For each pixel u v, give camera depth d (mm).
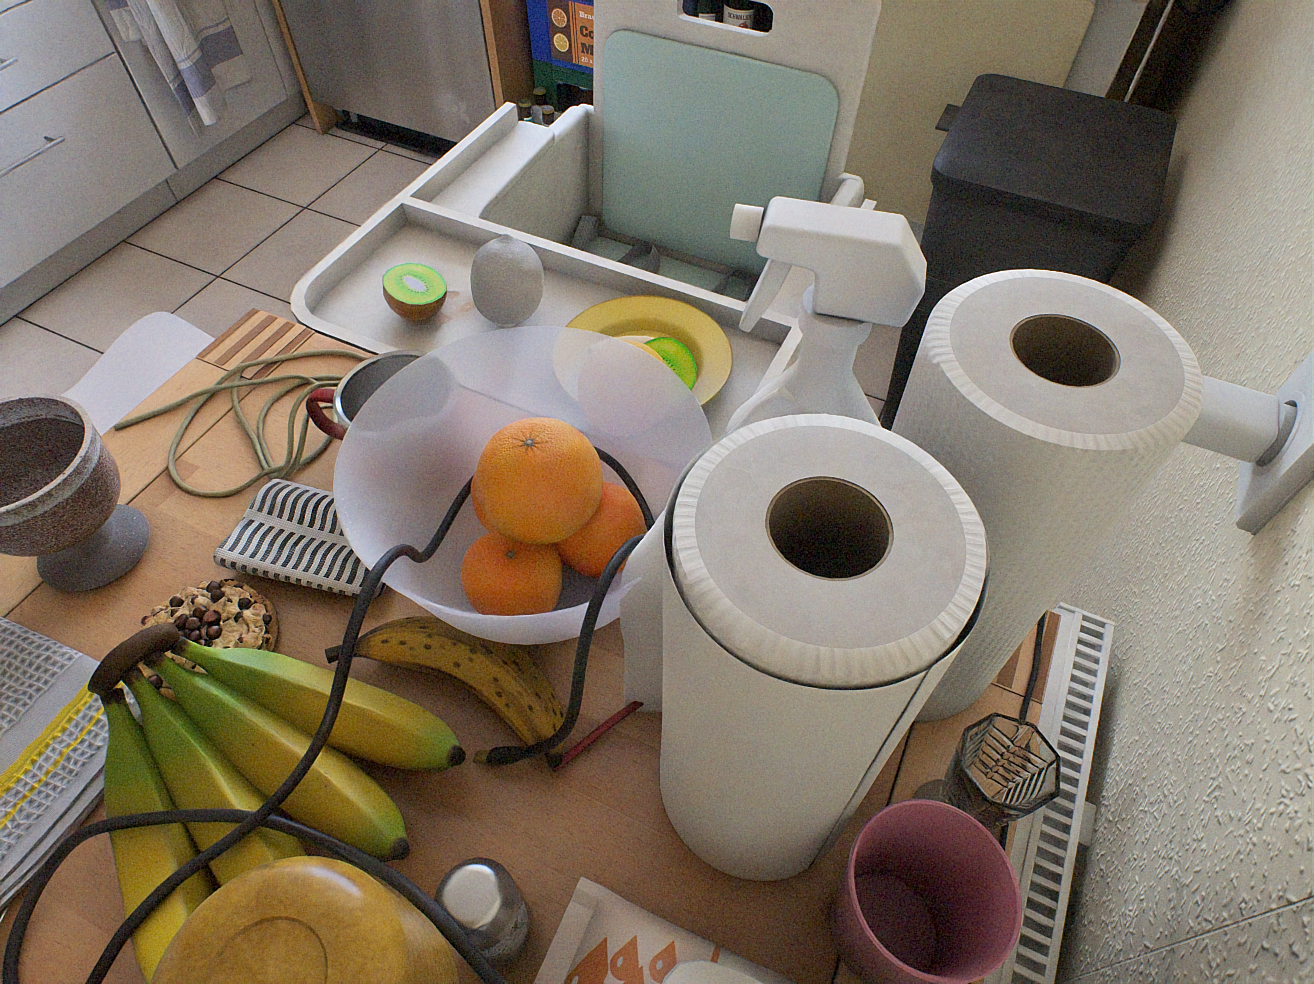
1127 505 344
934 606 261
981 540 277
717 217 1035
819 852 446
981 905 386
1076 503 327
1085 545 359
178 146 1978
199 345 1541
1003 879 367
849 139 915
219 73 1977
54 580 550
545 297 788
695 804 397
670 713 361
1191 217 972
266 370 685
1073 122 1147
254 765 456
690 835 442
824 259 370
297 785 420
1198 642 506
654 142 1007
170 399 665
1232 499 538
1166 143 1119
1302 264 575
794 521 310
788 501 296
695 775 368
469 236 832
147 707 444
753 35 885
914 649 252
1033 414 311
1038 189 1048
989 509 341
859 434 304
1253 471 490
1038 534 344
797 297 791
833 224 365
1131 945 443
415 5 1854
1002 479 326
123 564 559
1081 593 814
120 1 1723
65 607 551
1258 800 378
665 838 465
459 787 481
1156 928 424
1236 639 459
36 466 548
